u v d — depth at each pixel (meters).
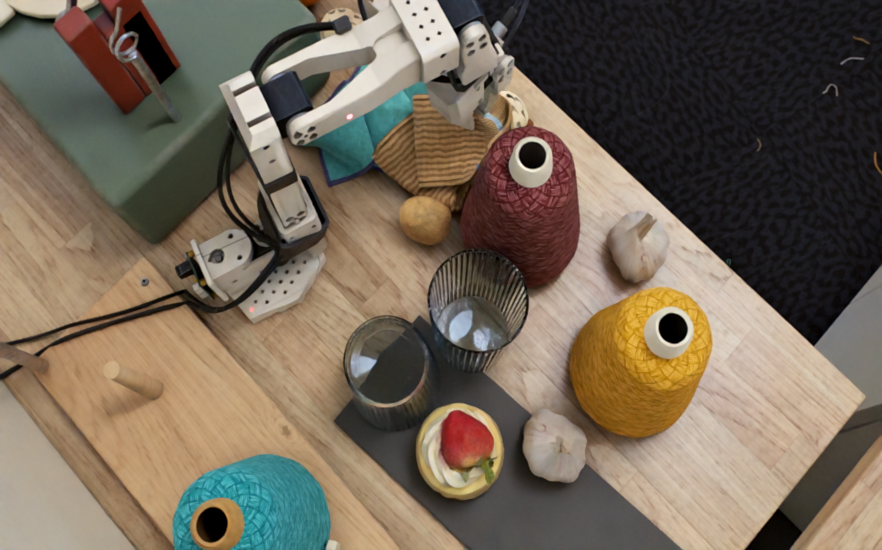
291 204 0.647
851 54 1.726
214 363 0.758
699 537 0.728
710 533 0.729
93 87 0.725
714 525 0.730
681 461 0.744
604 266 0.790
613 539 0.725
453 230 0.802
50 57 0.733
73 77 0.728
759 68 1.722
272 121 0.549
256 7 0.741
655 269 0.757
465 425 0.688
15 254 0.804
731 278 0.785
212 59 0.729
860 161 1.668
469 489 0.702
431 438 0.701
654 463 0.744
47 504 0.646
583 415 0.756
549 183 0.649
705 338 0.618
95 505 0.736
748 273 1.615
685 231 0.797
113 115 0.718
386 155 0.789
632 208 0.804
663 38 1.744
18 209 0.816
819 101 1.702
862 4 1.754
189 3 0.744
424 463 0.707
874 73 1.715
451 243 0.799
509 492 0.737
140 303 0.773
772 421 0.752
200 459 0.737
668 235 0.764
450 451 0.686
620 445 0.749
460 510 0.734
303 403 0.764
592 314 0.779
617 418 0.698
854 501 0.675
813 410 0.753
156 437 0.742
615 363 0.635
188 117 0.716
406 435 0.751
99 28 0.639
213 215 0.810
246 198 0.814
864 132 1.683
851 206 1.645
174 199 0.762
